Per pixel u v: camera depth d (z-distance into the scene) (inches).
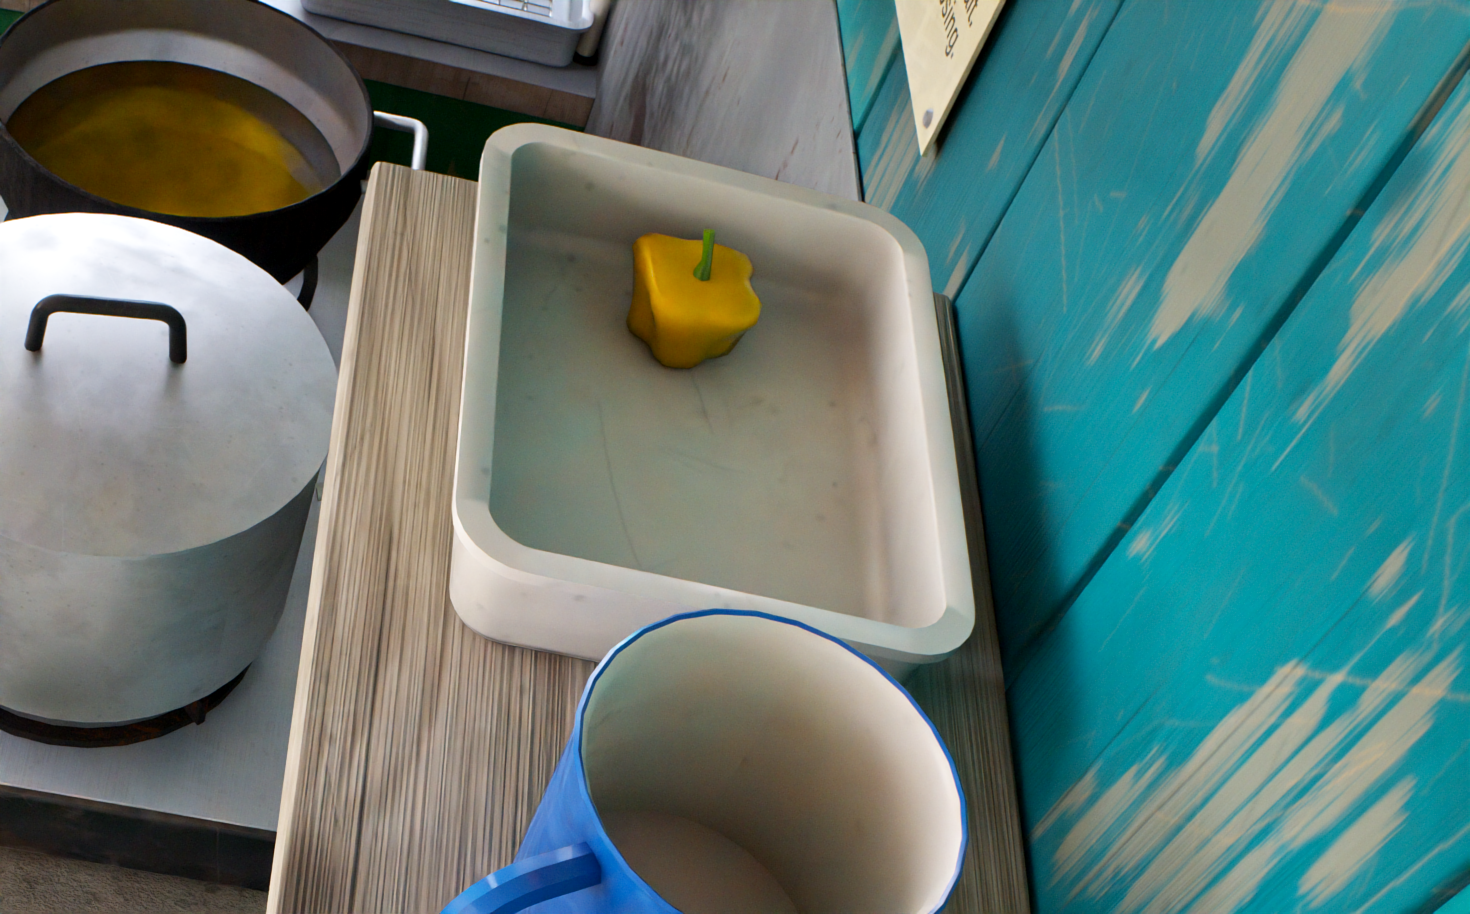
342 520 20.11
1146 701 17.87
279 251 48.04
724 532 21.03
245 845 45.13
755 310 21.54
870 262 22.60
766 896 18.57
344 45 54.83
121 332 40.05
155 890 47.22
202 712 45.02
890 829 16.80
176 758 45.17
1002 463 22.10
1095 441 19.68
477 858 18.33
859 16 30.33
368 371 21.30
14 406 38.61
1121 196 19.73
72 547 37.74
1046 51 22.35
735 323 21.40
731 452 21.70
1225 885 15.97
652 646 16.04
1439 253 13.86
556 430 21.28
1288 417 15.92
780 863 18.54
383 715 18.94
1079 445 20.06
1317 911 14.52
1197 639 17.06
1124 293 19.40
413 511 20.38
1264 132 16.76
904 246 22.08
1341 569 14.83
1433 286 13.91
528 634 19.35
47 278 40.65
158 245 42.31
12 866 46.72
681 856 18.60
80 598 39.18
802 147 32.36
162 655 41.59
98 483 38.27
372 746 18.73
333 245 55.26
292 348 41.52
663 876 18.44
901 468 20.99
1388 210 14.63
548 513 20.61
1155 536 18.14
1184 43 18.57
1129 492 18.75
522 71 55.65
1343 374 15.10
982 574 21.76
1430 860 13.16
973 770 20.22
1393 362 14.38
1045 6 22.53
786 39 34.47
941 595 19.28
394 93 56.31
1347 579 14.72
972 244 24.09
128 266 41.39
